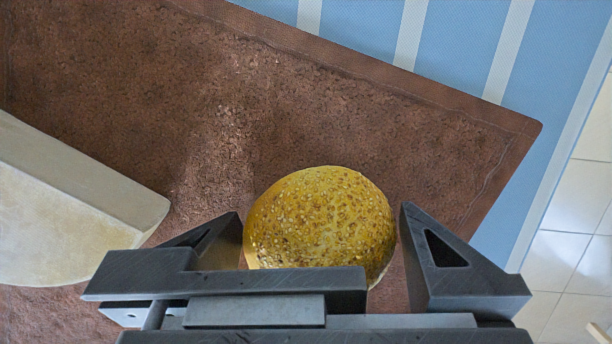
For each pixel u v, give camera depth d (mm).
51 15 121
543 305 1325
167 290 87
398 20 126
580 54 132
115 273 94
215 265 115
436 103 135
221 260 121
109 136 139
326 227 118
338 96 133
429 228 120
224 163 145
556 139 145
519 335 66
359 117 137
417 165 145
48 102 134
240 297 85
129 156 143
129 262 96
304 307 80
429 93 133
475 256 108
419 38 129
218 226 127
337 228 118
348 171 131
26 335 184
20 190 116
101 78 130
